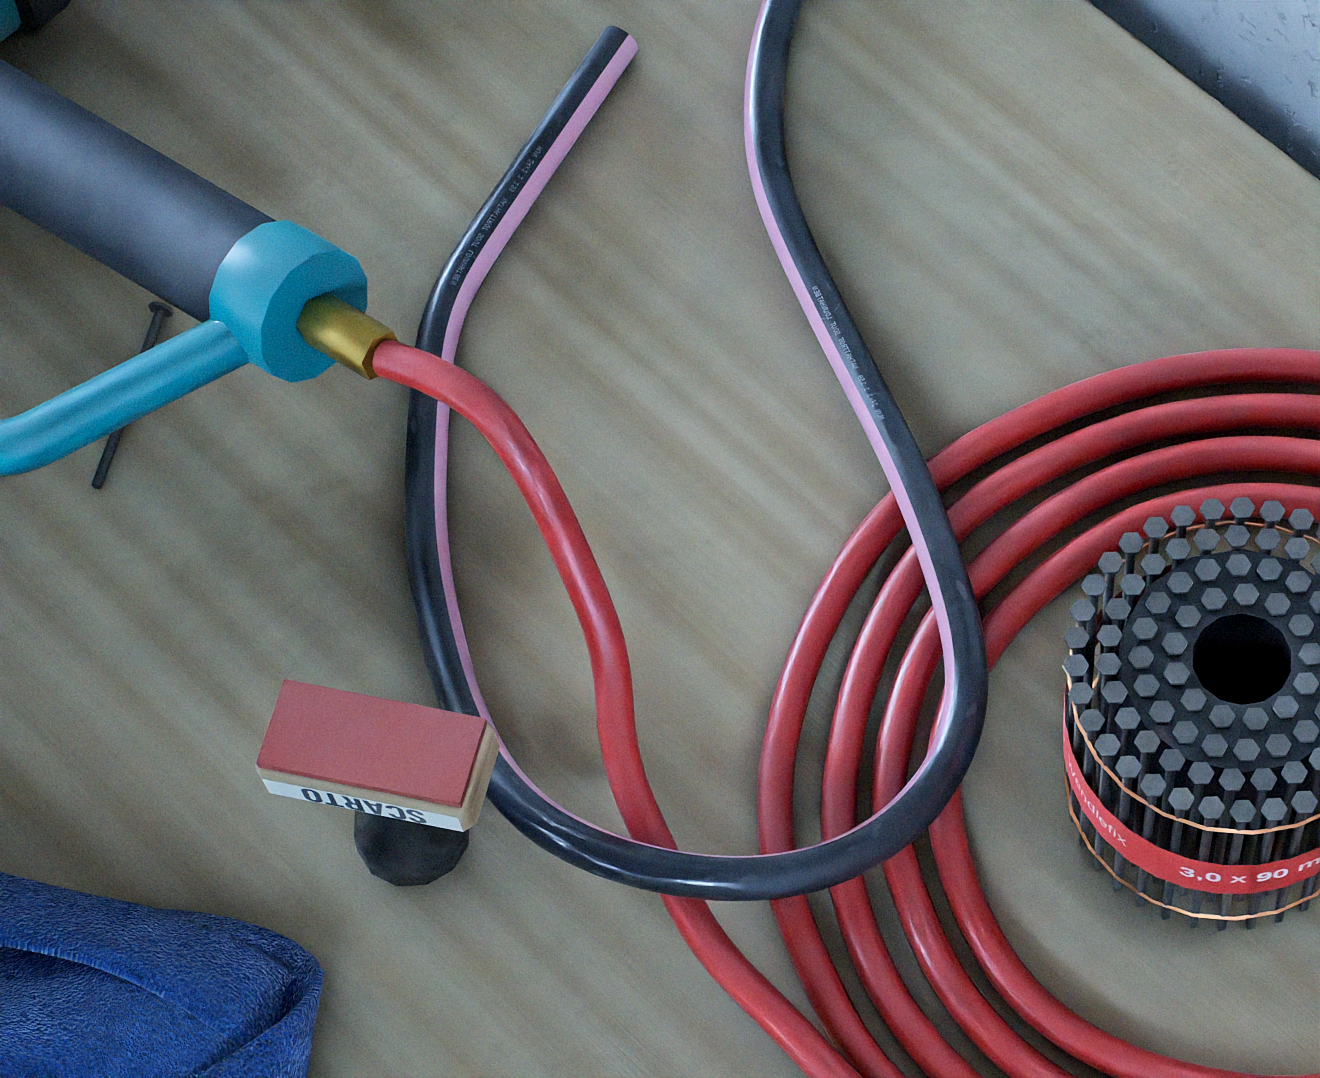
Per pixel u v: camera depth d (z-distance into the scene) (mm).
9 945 872
